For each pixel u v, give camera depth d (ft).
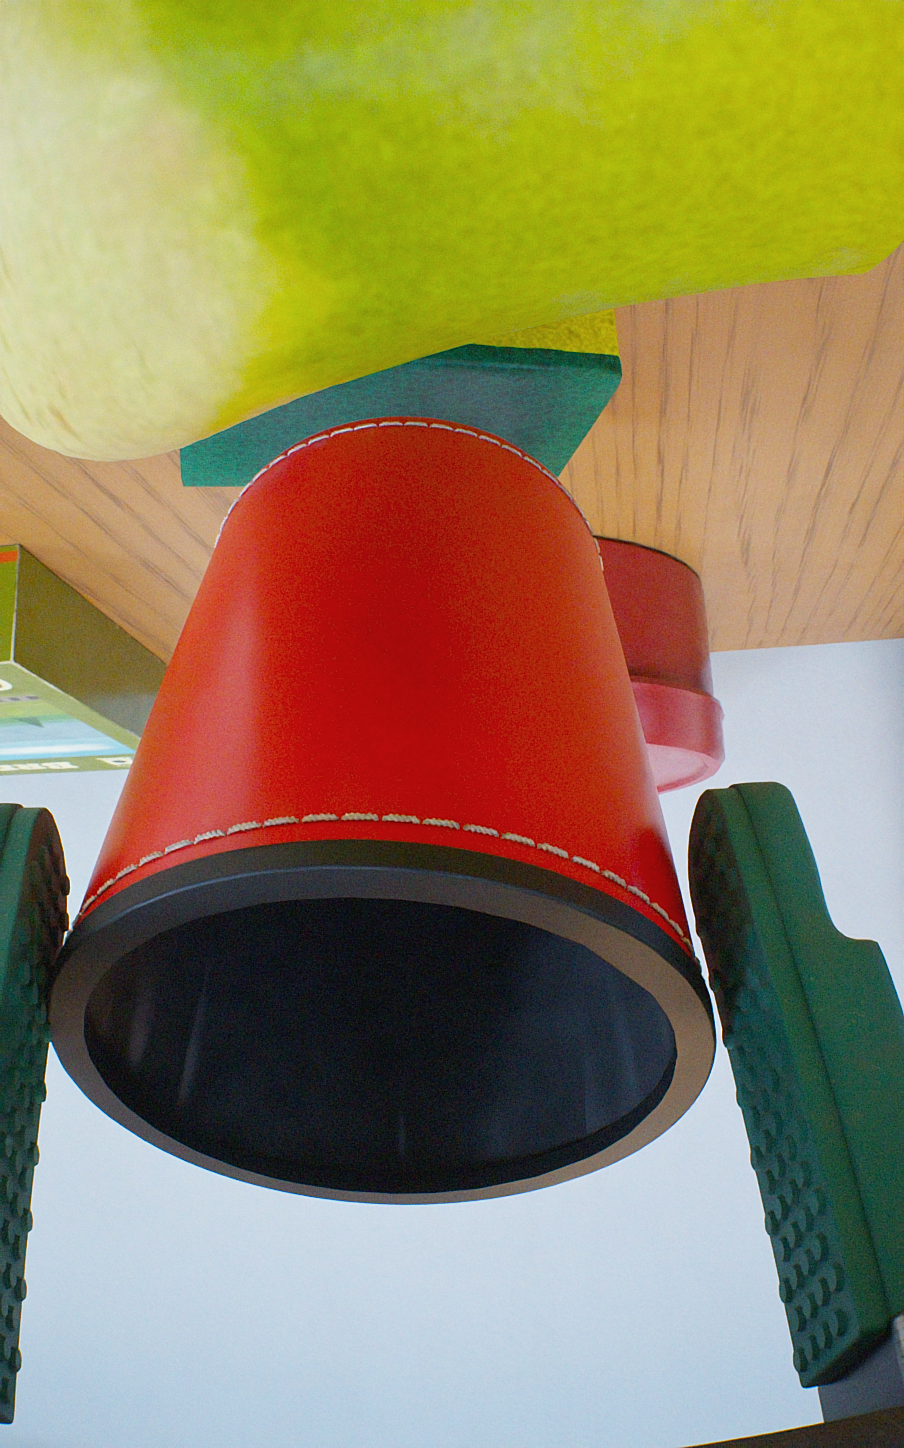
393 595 0.492
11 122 0.271
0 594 1.097
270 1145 0.550
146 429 0.365
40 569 1.157
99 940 0.406
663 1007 0.428
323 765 0.414
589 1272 1.507
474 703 0.447
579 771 0.446
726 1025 0.458
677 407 0.899
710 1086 1.542
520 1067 0.576
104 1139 1.648
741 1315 1.460
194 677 0.497
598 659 0.527
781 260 0.341
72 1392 1.563
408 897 0.384
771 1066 0.406
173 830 0.415
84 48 0.262
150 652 1.491
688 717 1.172
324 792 0.403
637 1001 0.529
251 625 0.499
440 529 0.536
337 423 0.737
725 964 0.462
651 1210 1.515
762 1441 0.250
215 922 0.600
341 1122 0.571
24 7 0.256
